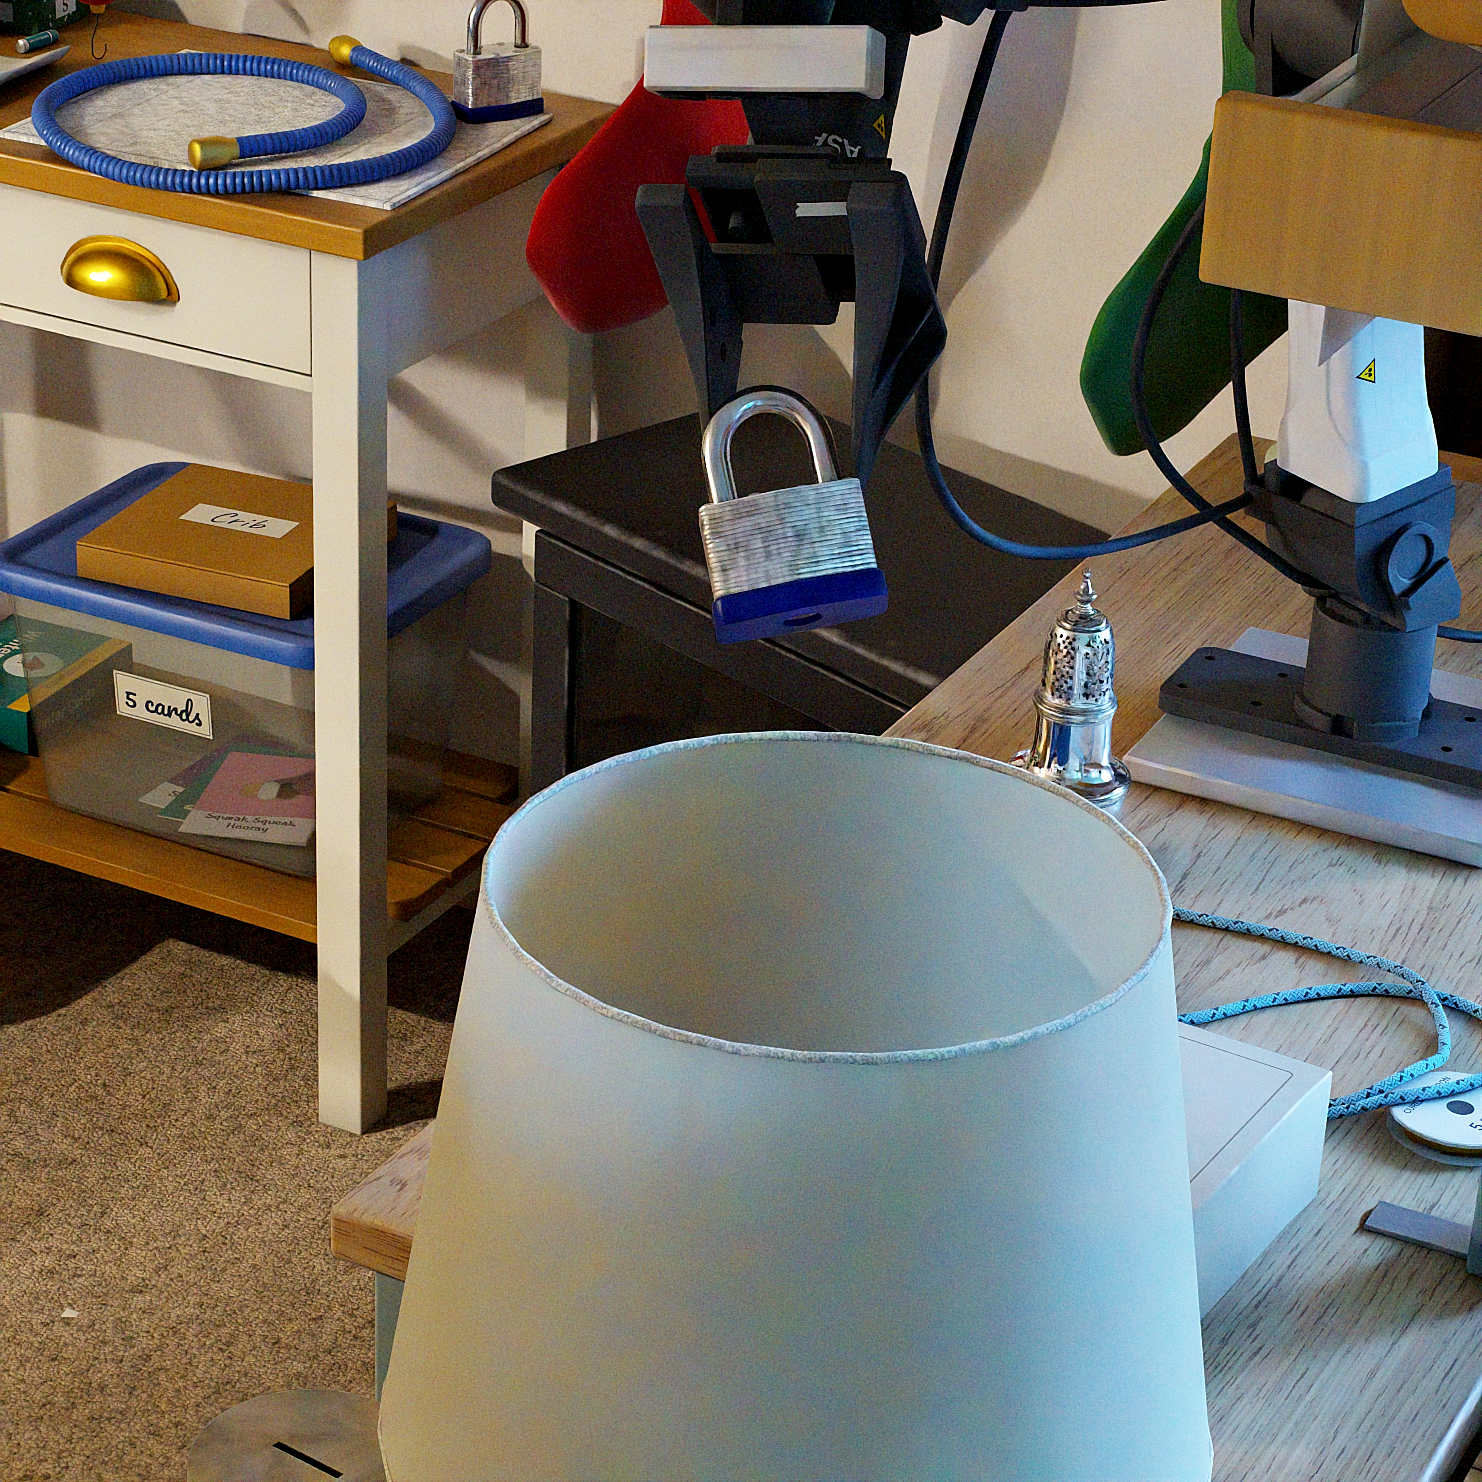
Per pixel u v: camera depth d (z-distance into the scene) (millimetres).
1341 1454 1368
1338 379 1764
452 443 3116
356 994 2881
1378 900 1759
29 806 3048
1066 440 2847
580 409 2977
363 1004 2887
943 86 2783
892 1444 1036
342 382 2667
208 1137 2924
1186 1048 1509
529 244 2657
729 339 1523
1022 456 2870
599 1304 1041
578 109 2873
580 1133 1033
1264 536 2157
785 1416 1032
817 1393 1029
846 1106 1005
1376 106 1359
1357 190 1288
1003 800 1171
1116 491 2844
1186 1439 1119
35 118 2737
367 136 2774
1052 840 1164
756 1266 1020
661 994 1226
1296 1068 1499
